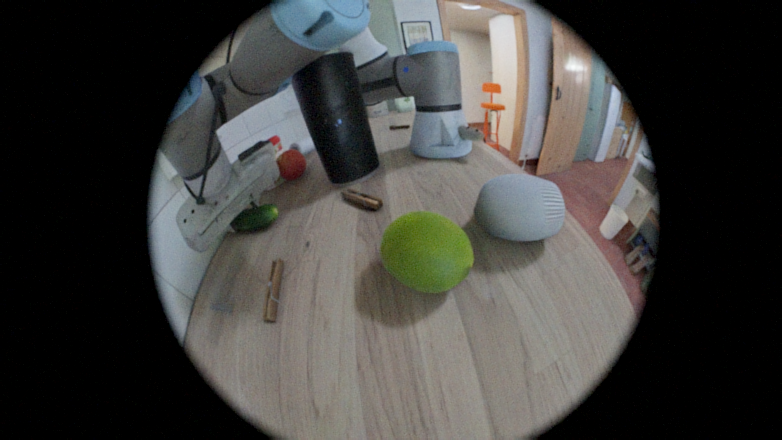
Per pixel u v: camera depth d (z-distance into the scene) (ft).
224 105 0.218
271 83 0.253
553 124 3.893
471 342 0.292
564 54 1.898
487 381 0.217
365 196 0.697
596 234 3.039
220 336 0.289
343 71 0.492
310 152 1.486
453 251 0.295
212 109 0.186
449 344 0.300
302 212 0.755
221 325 0.324
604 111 3.596
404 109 2.344
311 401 0.204
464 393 0.209
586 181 4.850
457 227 0.338
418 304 0.383
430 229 0.311
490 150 0.939
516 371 0.212
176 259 0.330
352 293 0.427
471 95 9.434
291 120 1.853
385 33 1.653
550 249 0.404
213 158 0.292
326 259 0.525
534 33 2.096
